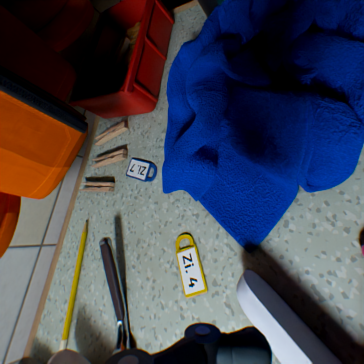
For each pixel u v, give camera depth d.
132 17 0.429
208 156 0.250
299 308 0.181
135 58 0.315
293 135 0.191
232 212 0.230
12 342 0.314
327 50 0.188
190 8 0.404
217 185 0.249
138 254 0.276
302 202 0.206
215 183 0.251
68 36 0.336
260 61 0.231
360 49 0.173
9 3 0.274
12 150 0.179
